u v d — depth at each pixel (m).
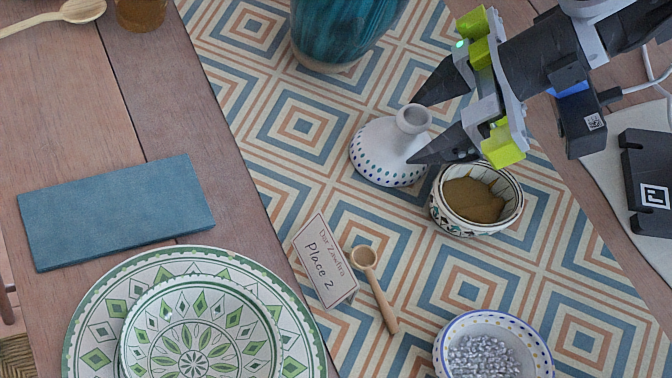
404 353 0.503
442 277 0.527
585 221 0.545
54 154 0.584
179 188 0.558
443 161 0.511
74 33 0.640
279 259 0.539
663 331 0.506
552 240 0.539
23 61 0.627
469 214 0.529
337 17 0.529
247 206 0.559
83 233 0.543
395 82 0.606
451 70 0.515
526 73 0.448
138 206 0.552
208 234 0.549
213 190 0.566
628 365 0.496
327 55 0.578
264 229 0.550
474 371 0.486
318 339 0.487
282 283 0.505
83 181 0.563
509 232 0.542
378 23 0.490
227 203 0.561
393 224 0.547
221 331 0.487
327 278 0.505
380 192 0.560
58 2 0.656
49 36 0.639
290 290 0.502
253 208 0.558
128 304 0.507
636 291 0.519
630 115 0.588
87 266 0.539
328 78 0.610
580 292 0.520
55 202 0.555
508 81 0.458
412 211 0.552
